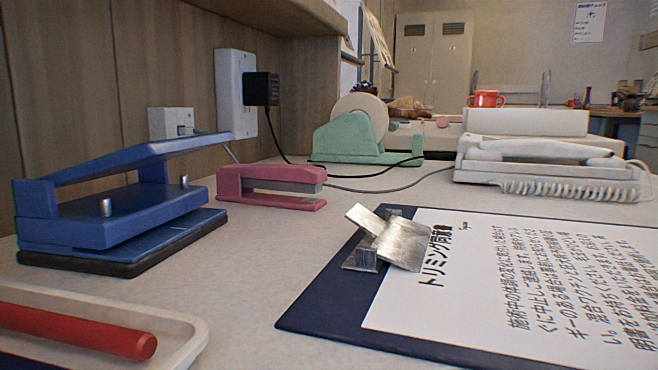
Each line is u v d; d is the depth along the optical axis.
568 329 0.169
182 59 0.472
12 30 0.288
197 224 0.283
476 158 0.483
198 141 0.254
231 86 0.530
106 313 0.171
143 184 0.328
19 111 0.298
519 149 0.468
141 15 0.405
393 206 0.371
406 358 0.155
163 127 0.420
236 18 0.561
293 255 0.259
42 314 0.159
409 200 0.407
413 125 1.035
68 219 0.230
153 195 0.290
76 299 0.176
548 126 0.715
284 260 0.251
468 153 0.487
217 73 0.532
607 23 4.174
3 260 0.247
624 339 0.162
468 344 0.158
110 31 0.370
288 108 0.741
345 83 3.017
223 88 0.534
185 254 0.259
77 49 0.339
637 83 3.678
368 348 0.161
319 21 0.578
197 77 0.501
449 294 0.200
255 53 0.641
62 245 0.231
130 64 0.396
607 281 0.215
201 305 0.195
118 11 0.377
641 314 0.182
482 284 0.211
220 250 0.267
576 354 0.152
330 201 0.401
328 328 0.170
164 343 0.160
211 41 0.524
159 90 0.438
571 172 0.441
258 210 0.366
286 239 0.289
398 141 0.734
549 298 0.196
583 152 0.445
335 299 0.195
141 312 0.165
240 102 0.549
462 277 0.219
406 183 0.493
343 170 0.584
